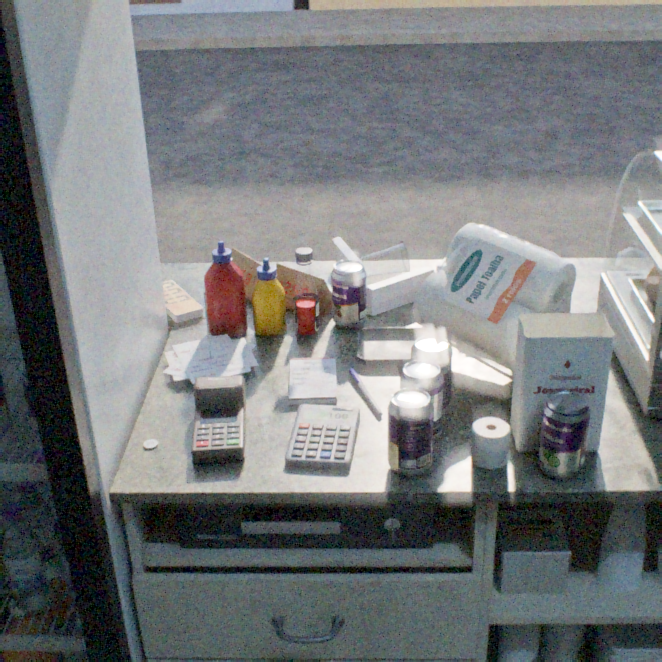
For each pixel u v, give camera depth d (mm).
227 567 1616
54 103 1148
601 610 1506
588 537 1663
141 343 1582
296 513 1424
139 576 1458
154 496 1346
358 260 1906
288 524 1410
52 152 1140
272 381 1610
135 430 1487
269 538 1458
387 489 1337
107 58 1385
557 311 1590
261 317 1733
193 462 1396
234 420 1454
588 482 1337
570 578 1573
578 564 1602
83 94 1266
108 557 1366
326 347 1711
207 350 1680
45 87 1115
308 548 1474
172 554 1470
